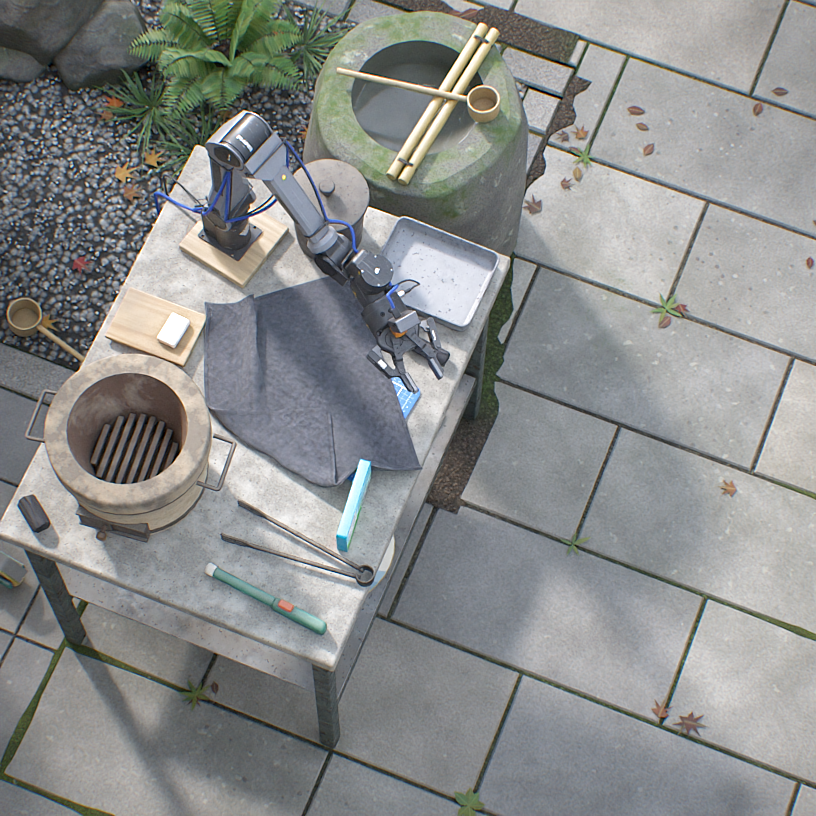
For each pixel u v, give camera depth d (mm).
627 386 4509
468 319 3808
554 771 4164
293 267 3856
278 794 4142
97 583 4074
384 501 3668
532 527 4379
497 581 4327
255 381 3731
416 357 3783
